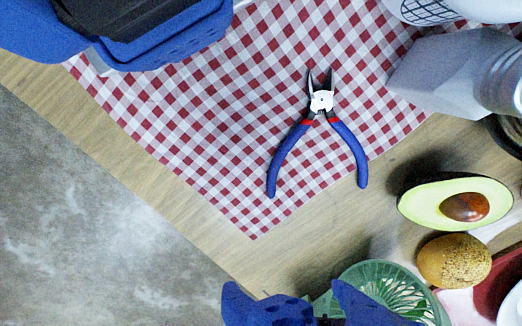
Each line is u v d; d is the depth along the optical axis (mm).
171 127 212
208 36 101
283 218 257
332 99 214
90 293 1242
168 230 1139
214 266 1242
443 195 223
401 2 158
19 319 1265
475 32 150
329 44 197
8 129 917
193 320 1377
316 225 265
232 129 217
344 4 187
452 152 244
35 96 195
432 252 270
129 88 197
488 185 211
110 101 200
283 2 184
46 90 194
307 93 208
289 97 210
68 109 201
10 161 962
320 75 206
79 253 1147
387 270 276
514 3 117
